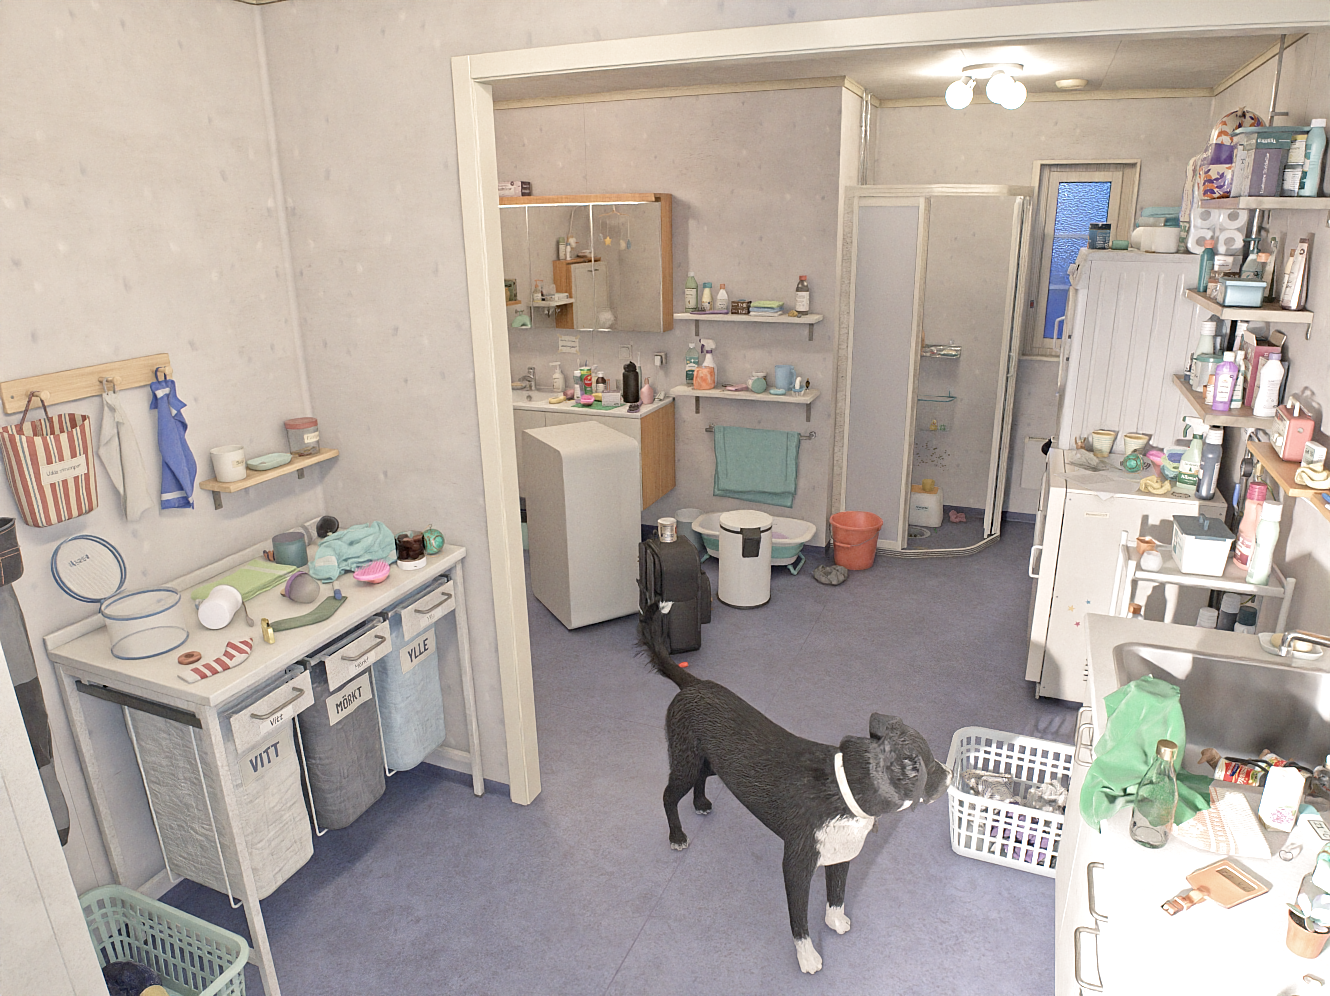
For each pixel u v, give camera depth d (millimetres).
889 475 4796
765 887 2498
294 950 2283
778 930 2342
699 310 4597
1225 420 2717
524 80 2195
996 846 2528
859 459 4834
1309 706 1853
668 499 5197
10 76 1806
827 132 4253
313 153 2442
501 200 4763
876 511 4885
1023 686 3537
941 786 2053
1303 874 1264
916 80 4286
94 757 2115
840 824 2069
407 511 2698
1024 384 5185
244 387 2495
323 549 2448
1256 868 1281
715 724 2396
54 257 1947
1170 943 1153
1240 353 2777
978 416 5342
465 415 2507
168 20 2132
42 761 1999
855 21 1812
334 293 2559
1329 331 2390
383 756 2635
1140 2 1612
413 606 2462
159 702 1969
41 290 1929
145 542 2249
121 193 2079
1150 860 1308
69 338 2003
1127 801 1395
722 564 4289
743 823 2768
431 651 2668
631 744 3198
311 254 2549
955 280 5161
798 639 3971
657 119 4551
